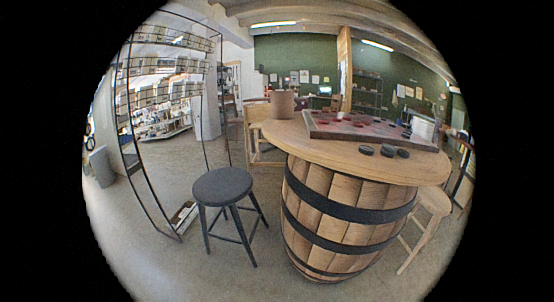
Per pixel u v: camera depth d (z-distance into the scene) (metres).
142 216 0.889
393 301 0.347
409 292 0.342
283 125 0.385
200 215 0.618
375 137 0.257
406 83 3.479
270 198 1.226
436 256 0.438
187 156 2.068
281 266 0.691
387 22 1.451
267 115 1.203
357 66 3.773
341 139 0.270
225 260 0.706
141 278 0.412
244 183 0.629
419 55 2.370
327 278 0.462
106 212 0.752
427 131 0.310
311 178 0.359
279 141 0.281
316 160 0.225
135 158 1.623
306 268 0.474
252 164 1.377
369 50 3.344
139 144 3.163
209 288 0.527
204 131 2.661
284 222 0.526
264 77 4.155
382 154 0.211
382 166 0.177
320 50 3.781
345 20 2.240
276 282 0.602
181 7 0.866
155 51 2.473
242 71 4.522
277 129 0.346
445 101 2.984
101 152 1.013
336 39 3.449
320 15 2.315
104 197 0.943
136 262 0.494
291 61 4.144
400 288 0.399
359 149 0.219
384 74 3.624
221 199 0.530
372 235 0.301
